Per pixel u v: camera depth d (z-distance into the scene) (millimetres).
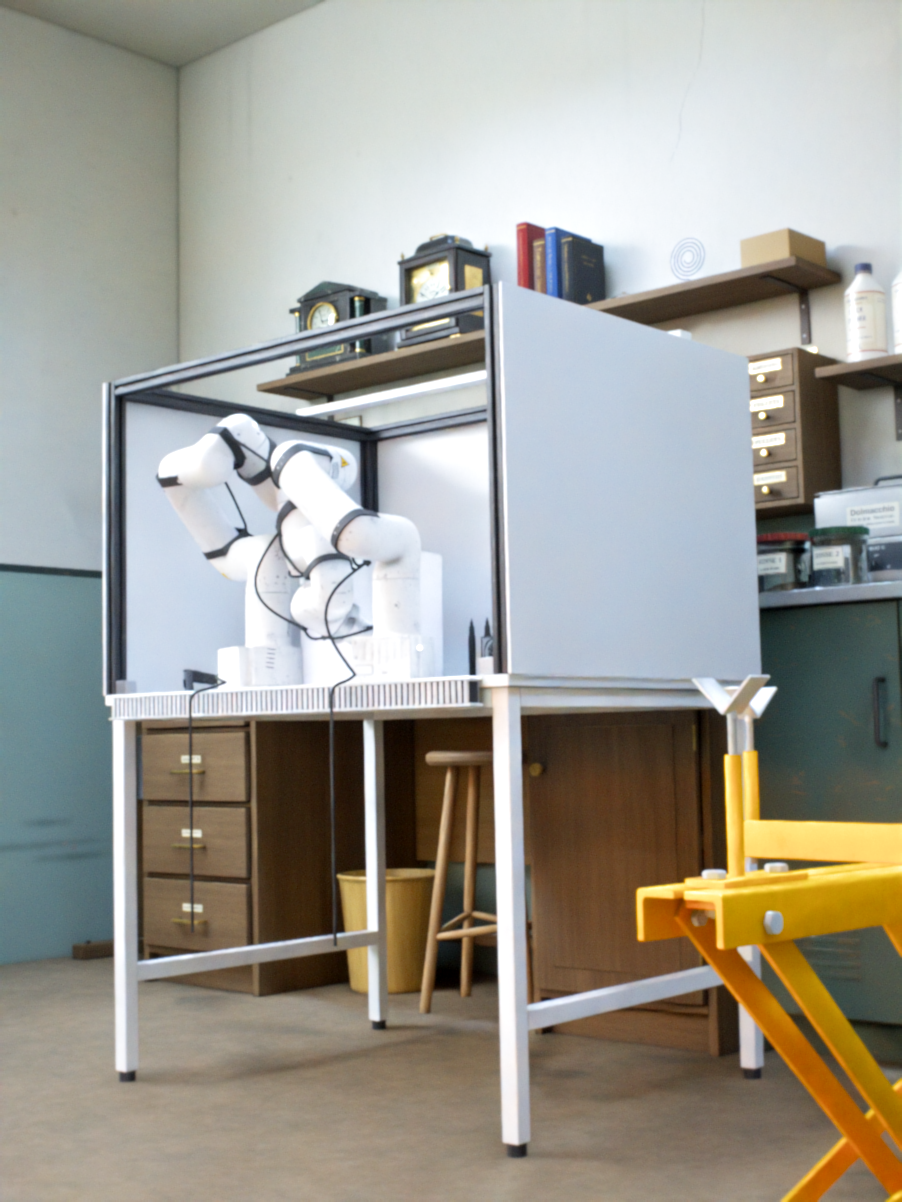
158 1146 2555
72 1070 3174
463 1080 3017
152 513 3251
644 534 2784
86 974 4528
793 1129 2576
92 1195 2276
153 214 5388
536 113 4440
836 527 3168
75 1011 3891
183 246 5439
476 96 4591
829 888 1655
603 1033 3398
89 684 5061
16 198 4993
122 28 5193
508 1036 2463
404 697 2584
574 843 3410
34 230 5034
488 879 4411
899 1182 1832
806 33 3886
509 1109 2454
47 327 5045
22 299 4984
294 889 4183
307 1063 3208
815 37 3869
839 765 3114
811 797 3151
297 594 2881
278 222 5125
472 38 4613
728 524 2993
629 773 3326
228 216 5291
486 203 4545
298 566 2887
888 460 3690
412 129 4753
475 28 4607
